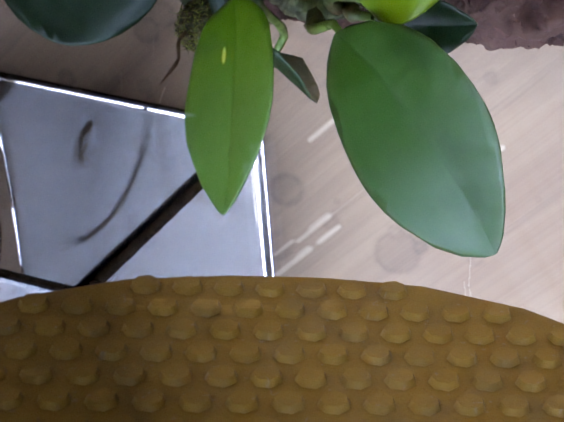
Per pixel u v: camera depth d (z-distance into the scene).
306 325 0.164
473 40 0.309
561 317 0.390
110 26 0.291
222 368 0.155
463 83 0.265
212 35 0.280
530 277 0.387
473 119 0.267
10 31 0.407
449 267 0.394
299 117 0.388
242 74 0.272
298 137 0.391
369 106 0.281
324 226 0.402
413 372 0.159
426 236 0.281
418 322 0.167
